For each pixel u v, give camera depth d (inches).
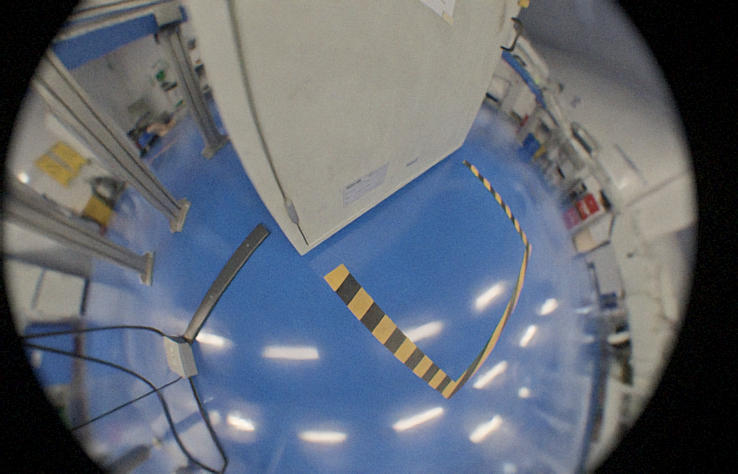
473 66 5.66
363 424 6.37
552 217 19.95
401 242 15.76
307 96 4.09
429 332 11.77
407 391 8.60
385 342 11.53
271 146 4.87
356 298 13.38
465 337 10.97
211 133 19.43
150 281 9.81
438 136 13.07
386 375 9.85
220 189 18.12
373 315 12.72
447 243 15.80
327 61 3.19
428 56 4.19
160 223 15.09
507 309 11.51
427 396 7.86
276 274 13.97
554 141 42.71
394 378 9.61
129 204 16.97
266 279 13.68
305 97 4.09
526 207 19.69
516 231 16.84
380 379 9.64
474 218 17.37
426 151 14.04
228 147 22.53
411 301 13.28
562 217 21.21
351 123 6.34
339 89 4.49
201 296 11.71
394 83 5.35
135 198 18.15
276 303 12.78
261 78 2.59
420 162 15.22
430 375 9.30
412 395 8.23
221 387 6.46
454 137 16.45
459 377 8.45
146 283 9.28
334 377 9.76
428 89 6.66
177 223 14.87
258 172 5.31
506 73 52.06
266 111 3.66
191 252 13.84
